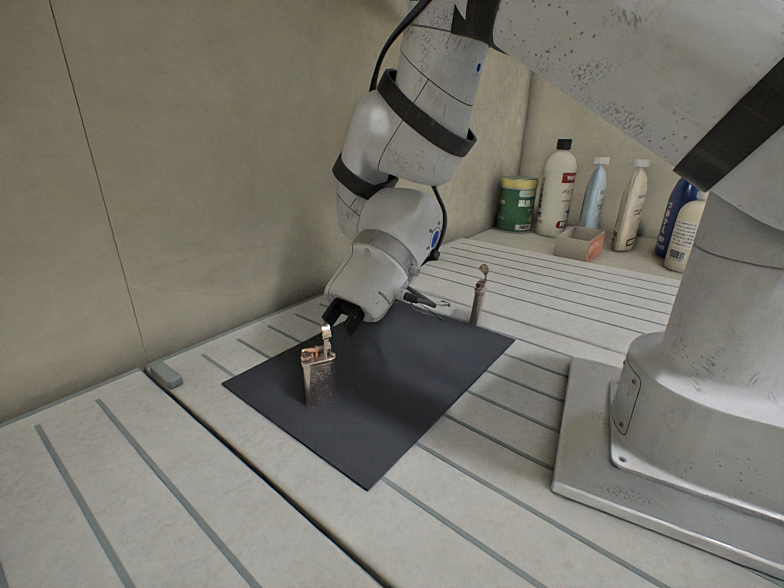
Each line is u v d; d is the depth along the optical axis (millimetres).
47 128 350
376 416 374
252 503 290
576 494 291
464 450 340
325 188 626
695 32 162
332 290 388
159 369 427
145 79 399
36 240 363
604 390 403
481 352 484
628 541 267
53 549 257
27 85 333
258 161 521
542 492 302
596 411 372
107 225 404
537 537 269
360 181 408
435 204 426
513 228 1103
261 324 552
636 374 315
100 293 414
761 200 175
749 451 263
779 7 149
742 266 253
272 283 589
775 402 270
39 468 317
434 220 422
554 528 275
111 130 387
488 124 1012
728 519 270
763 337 257
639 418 313
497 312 598
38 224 361
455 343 504
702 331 279
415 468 322
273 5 486
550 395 411
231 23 452
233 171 497
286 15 502
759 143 160
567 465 312
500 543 264
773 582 243
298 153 569
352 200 423
